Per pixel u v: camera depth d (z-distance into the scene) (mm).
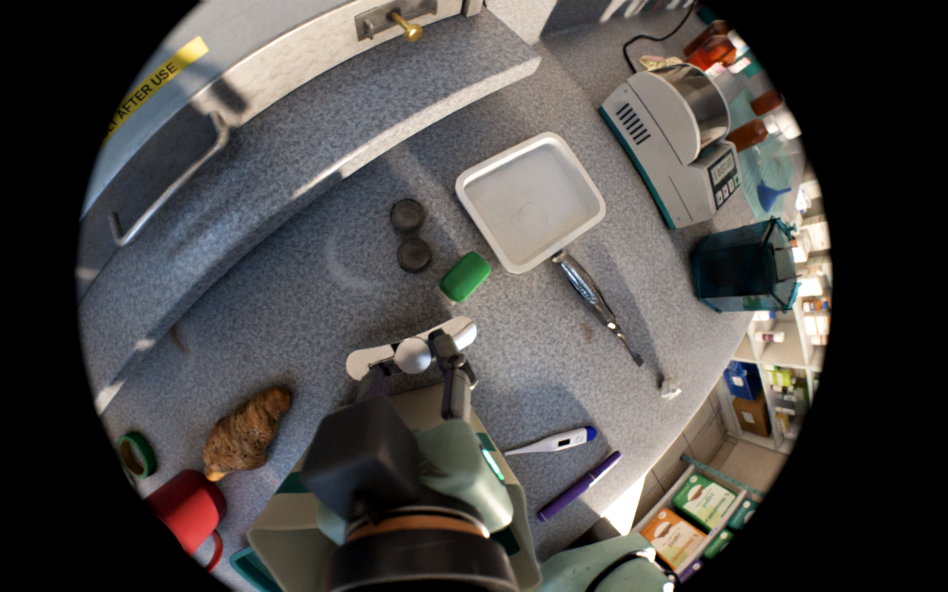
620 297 333
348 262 291
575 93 350
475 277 245
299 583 102
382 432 62
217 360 261
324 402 277
